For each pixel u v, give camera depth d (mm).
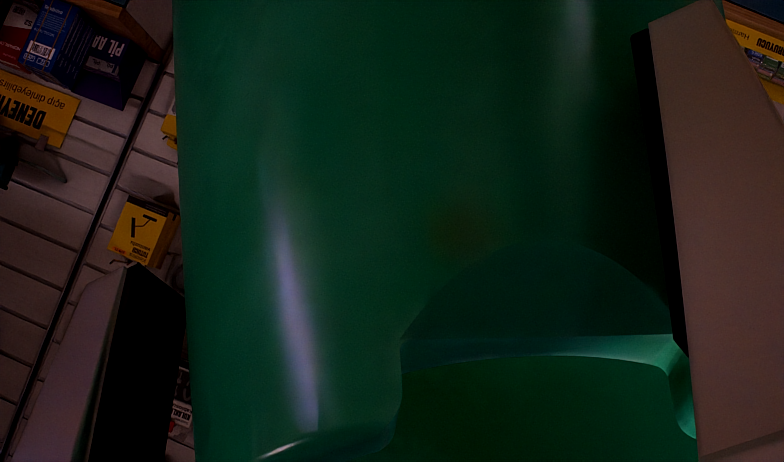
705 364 76
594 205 99
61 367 124
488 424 144
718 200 84
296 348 99
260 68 113
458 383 147
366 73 106
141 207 2785
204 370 109
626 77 107
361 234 100
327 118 106
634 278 97
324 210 102
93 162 2935
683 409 98
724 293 79
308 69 109
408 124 103
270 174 108
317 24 111
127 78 2855
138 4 2676
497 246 96
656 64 98
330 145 105
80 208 2932
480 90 103
